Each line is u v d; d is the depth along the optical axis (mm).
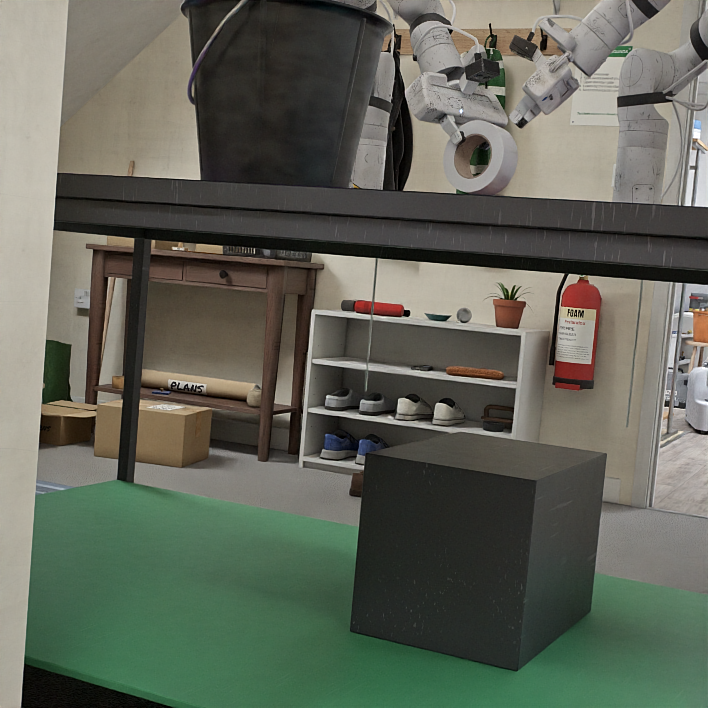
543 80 1835
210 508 2643
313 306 4891
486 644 1730
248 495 3977
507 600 1714
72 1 4656
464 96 2003
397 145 4656
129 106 5283
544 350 4468
